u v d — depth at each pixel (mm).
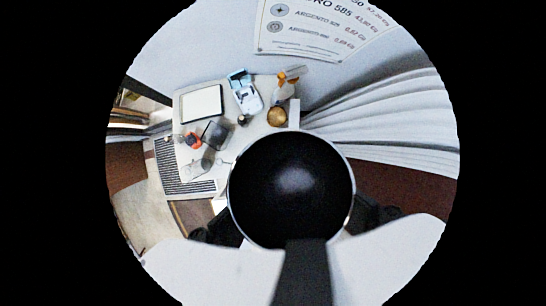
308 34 207
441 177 195
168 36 79
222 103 382
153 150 901
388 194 567
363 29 140
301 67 228
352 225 63
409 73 123
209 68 306
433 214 204
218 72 350
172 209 1027
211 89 366
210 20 110
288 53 296
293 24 171
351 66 370
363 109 294
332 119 460
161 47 97
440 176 203
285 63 373
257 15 132
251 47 259
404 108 166
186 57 202
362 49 243
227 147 417
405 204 428
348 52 266
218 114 374
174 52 153
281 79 228
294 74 228
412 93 127
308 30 191
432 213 214
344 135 454
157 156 926
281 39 228
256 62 345
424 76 81
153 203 935
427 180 293
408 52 130
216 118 393
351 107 344
